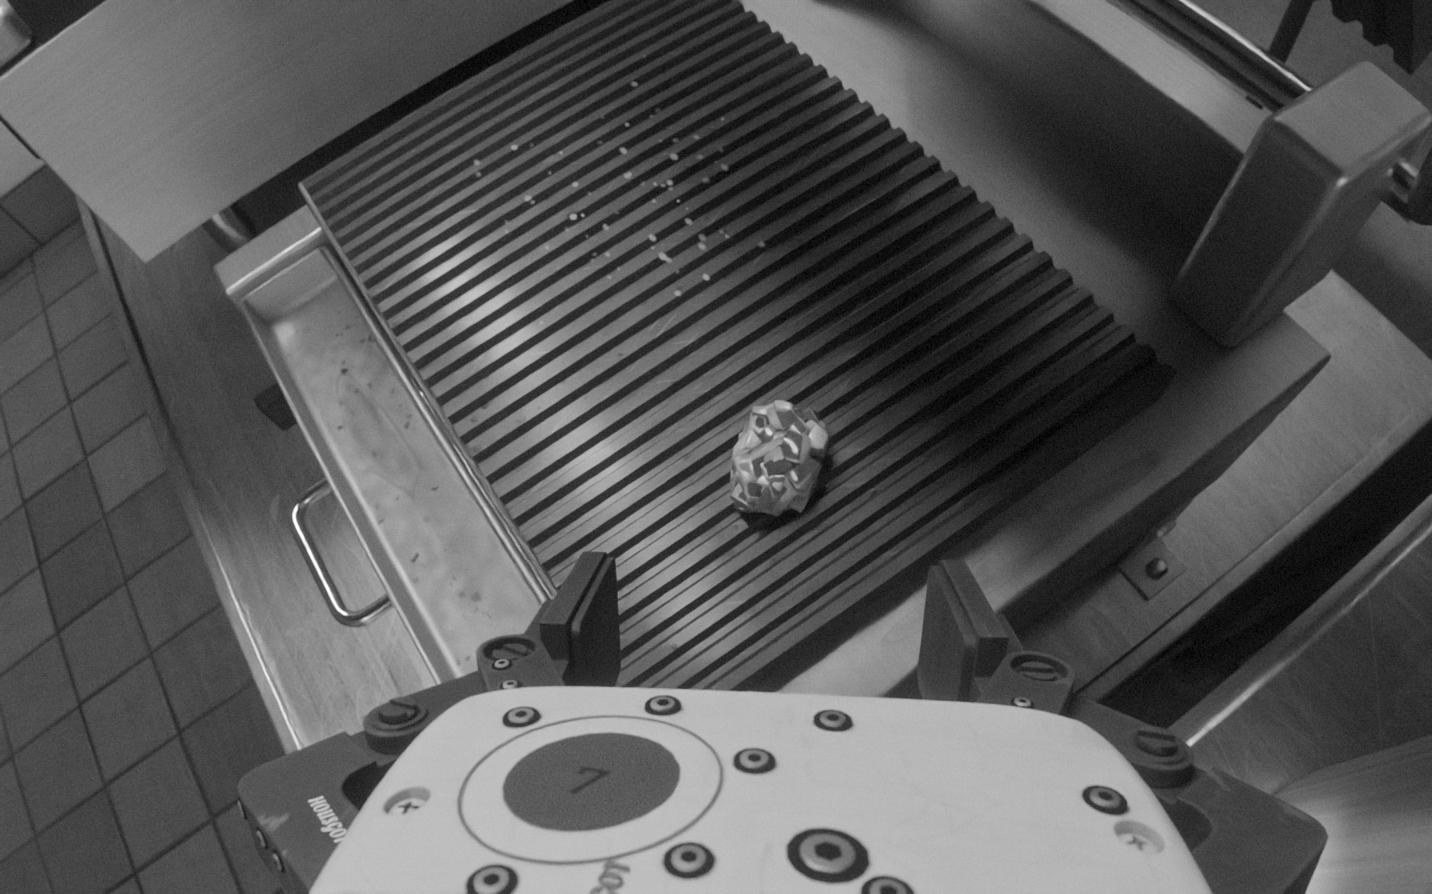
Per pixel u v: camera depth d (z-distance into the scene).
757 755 0.096
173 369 0.615
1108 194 0.378
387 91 0.527
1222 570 0.454
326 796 0.118
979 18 0.394
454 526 0.415
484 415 0.358
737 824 0.085
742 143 0.396
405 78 0.527
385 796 0.095
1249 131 0.319
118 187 0.469
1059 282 0.342
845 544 0.319
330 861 0.086
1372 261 0.504
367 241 0.406
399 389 0.449
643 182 0.396
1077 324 0.334
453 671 0.387
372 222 0.411
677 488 0.337
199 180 0.499
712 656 0.307
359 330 0.468
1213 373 0.340
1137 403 0.321
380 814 0.091
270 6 0.440
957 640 0.149
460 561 0.408
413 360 0.374
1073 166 0.387
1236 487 0.469
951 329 0.343
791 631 0.306
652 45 0.427
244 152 0.502
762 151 0.391
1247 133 0.319
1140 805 0.091
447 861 0.082
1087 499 0.329
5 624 1.357
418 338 0.379
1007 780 0.093
